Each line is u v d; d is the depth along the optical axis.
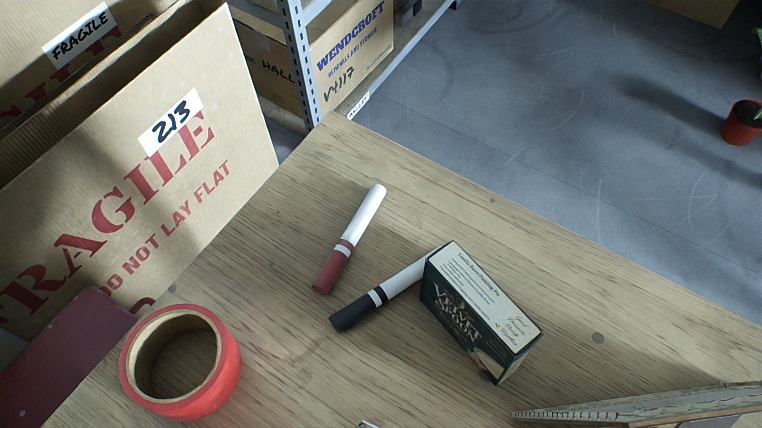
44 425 0.493
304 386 0.504
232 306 0.546
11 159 0.954
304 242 0.581
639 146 1.741
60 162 0.940
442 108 1.848
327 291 0.540
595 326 0.524
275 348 0.523
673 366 0.503
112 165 1.041
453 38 2.019
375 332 0.528
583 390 0.494
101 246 1.118
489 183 1.687
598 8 2.078
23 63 1.047
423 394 0.497
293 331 0.531
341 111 1.723
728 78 1.877
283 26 1.293
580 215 1.619
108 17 1.152
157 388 0.507
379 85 1.911
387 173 0.623
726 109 1.808
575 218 1.614
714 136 1.752
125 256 1.194
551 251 0.566
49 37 1.066
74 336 0.878
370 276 0.558
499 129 1.794
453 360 0.512
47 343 0.873
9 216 0.905
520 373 0.504
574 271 0.554
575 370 0.504
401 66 1.954
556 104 1.841
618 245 1.565
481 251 0.569
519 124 1.802
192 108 1.151
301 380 0.507
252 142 1.399
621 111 1.817
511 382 0.500
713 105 1.818
